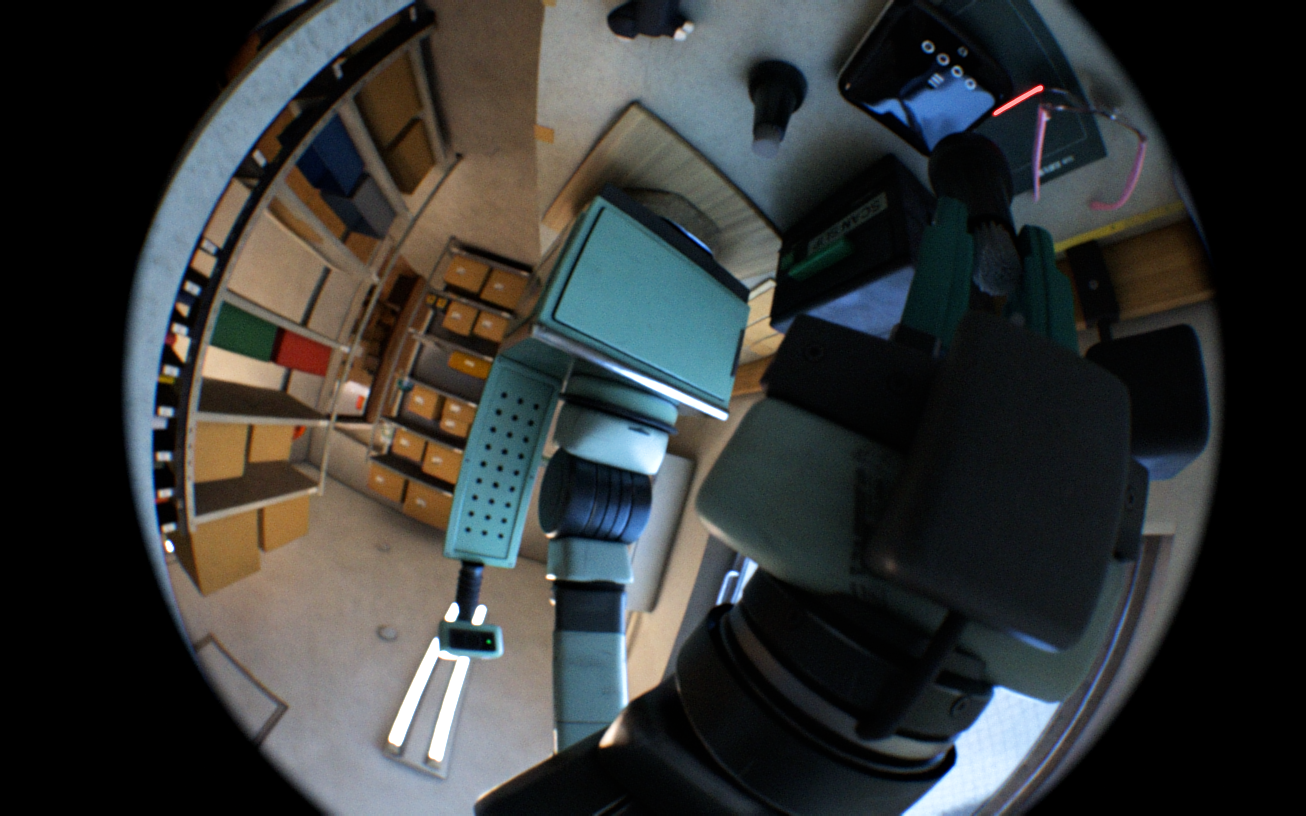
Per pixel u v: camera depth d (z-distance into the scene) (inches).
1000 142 5.26
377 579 47.51
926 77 4.51
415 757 13.12
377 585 45.61
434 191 48.42
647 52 7.47
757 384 32.84
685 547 37.32
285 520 25.78
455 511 14.19
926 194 8.77
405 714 19.00
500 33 23.79
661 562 39.99
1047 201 5.70
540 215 18.88
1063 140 3.12
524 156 50.87
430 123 35.96
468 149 48.93
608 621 10.97
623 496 14.08
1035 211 6.52
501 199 65.92
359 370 212.74
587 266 11.06
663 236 13.53
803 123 8.91
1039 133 3.29
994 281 2.68
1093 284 5.24
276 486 24.98
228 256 9.44
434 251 101.85
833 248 9.84
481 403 15.33
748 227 15.12
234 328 14.08
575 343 10.87
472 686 34.37
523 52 27.80
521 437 16.81
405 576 55.52
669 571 38.76
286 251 42.97
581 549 12.71
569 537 12.88
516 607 67.49
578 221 11.45
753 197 13.56
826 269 11.00
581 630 10.42
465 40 23.67
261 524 19.65
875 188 8.96
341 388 40.08
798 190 12.23
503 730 27.57
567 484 12.84
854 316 10.85
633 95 9.47
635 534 14.48
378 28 11.54
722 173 12.66
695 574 32.79
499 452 16.00
